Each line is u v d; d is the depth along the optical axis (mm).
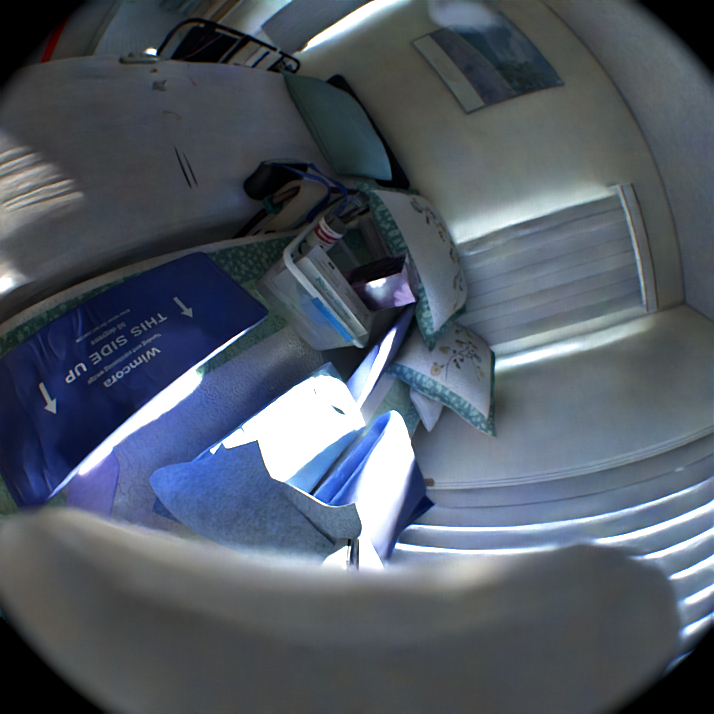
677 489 282
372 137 977
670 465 348
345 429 603
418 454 1110
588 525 411
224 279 474
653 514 293
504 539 521
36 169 159
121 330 298
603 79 483
